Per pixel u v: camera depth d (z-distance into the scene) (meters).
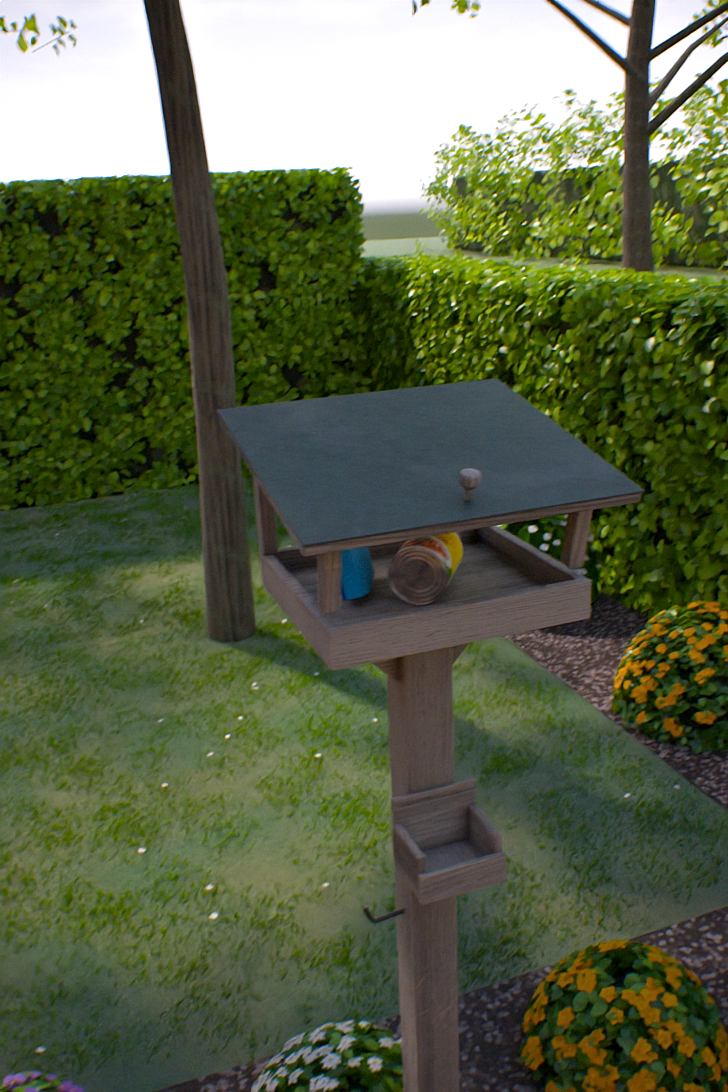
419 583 1.270
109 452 5.706
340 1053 1.678
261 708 3.271
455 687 3.352
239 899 2.371
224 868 2.486
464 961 2.126
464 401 1.390
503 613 1.209
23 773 2.947
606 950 1.882
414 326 5.489
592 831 2.564
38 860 2.544
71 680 3.510
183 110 3.103
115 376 5.666
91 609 4.145
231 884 2.425
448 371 5.181
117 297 5.494
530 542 3.780
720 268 18.795
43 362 5.442
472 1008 2.012
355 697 3.316
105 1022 2.019
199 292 3.311
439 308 5.202
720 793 2.688
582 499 1.147
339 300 5.961
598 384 3.880
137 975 2.135
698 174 17.771
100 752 3.046
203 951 2.207
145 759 2.997
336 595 1.139
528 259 24.219
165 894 2.394
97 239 5.351
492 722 3.119
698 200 19.438
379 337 5.963
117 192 5.337
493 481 1.179
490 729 3.079
